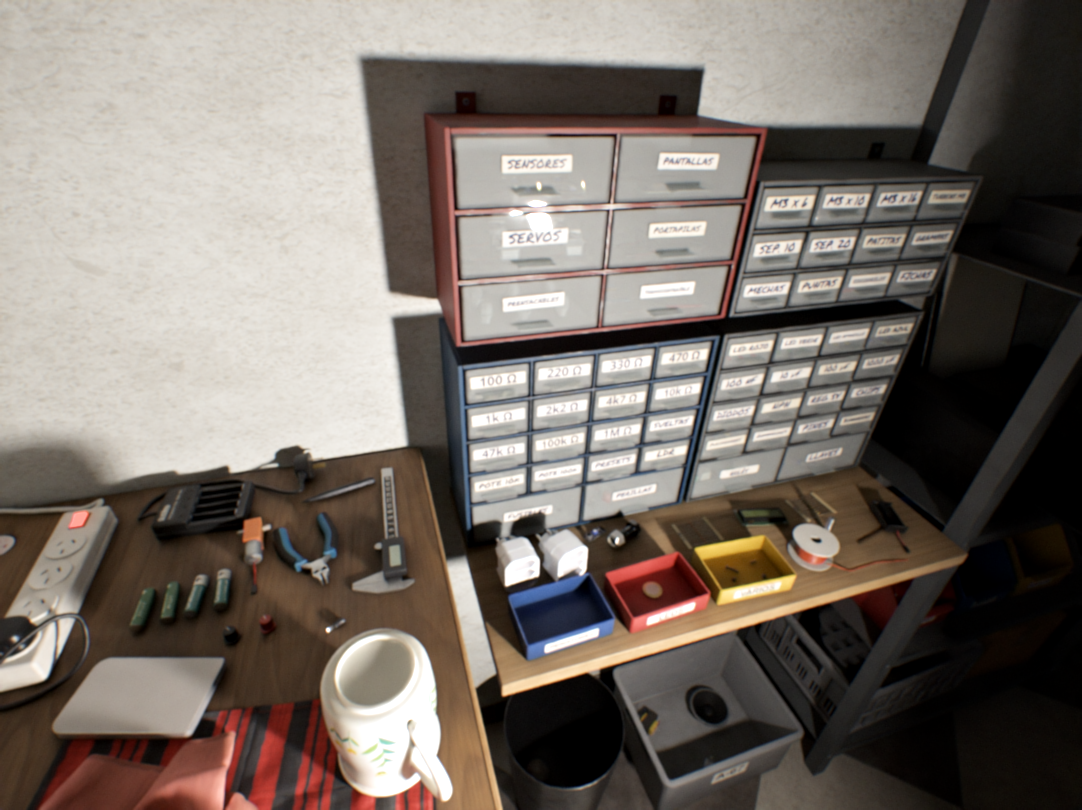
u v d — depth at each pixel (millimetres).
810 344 824
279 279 689
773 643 1465
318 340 746
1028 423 768
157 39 538
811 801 1272
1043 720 1447
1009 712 1463
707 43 695
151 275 644
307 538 706
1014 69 851
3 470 710
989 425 891
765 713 1353
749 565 820
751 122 768
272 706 524
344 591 639
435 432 883
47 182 570
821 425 935
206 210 626
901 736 1402
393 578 653
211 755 476
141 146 578
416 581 655
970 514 865
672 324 787
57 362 662
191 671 540
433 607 625
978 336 1082
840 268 763
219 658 553
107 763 471
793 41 726
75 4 508
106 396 700
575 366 715
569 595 764
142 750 487
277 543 681
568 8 629
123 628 589
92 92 544
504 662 679
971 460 911
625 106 705
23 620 532
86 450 729
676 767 1321
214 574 653
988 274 1038
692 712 1434
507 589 754
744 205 667
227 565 665
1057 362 725
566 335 744
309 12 562
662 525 887
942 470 962
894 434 1044
